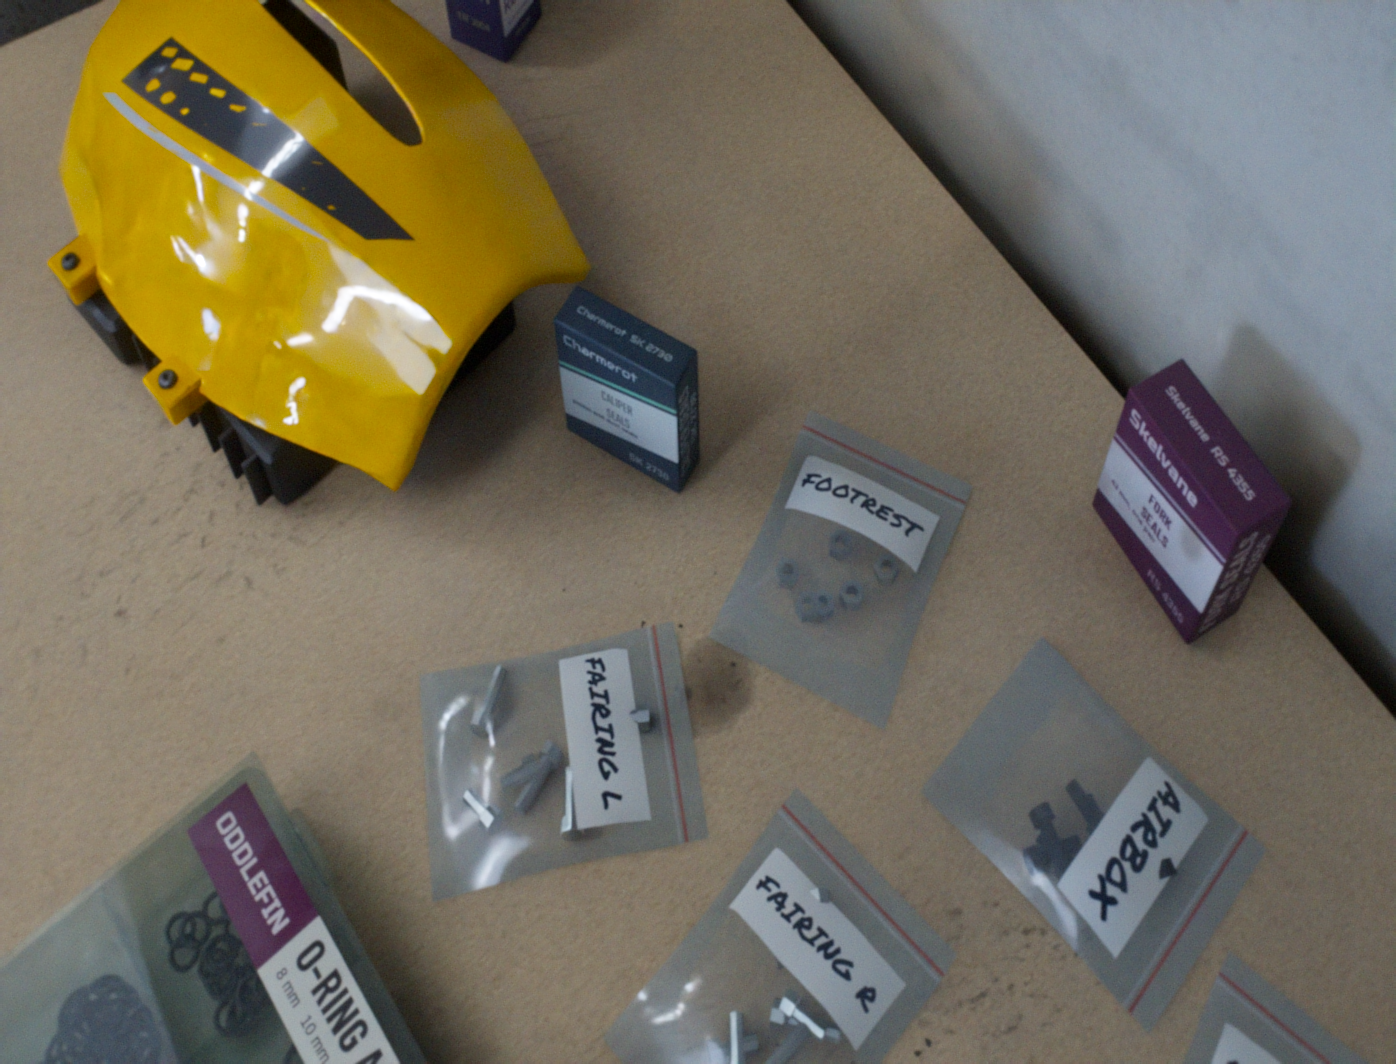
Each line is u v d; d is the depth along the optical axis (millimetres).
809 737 560
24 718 567
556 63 763
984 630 584
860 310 672
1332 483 575
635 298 677
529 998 508
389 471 580
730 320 670
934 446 631
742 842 538
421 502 618
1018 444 632
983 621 586
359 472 627
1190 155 576
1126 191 621
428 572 600
